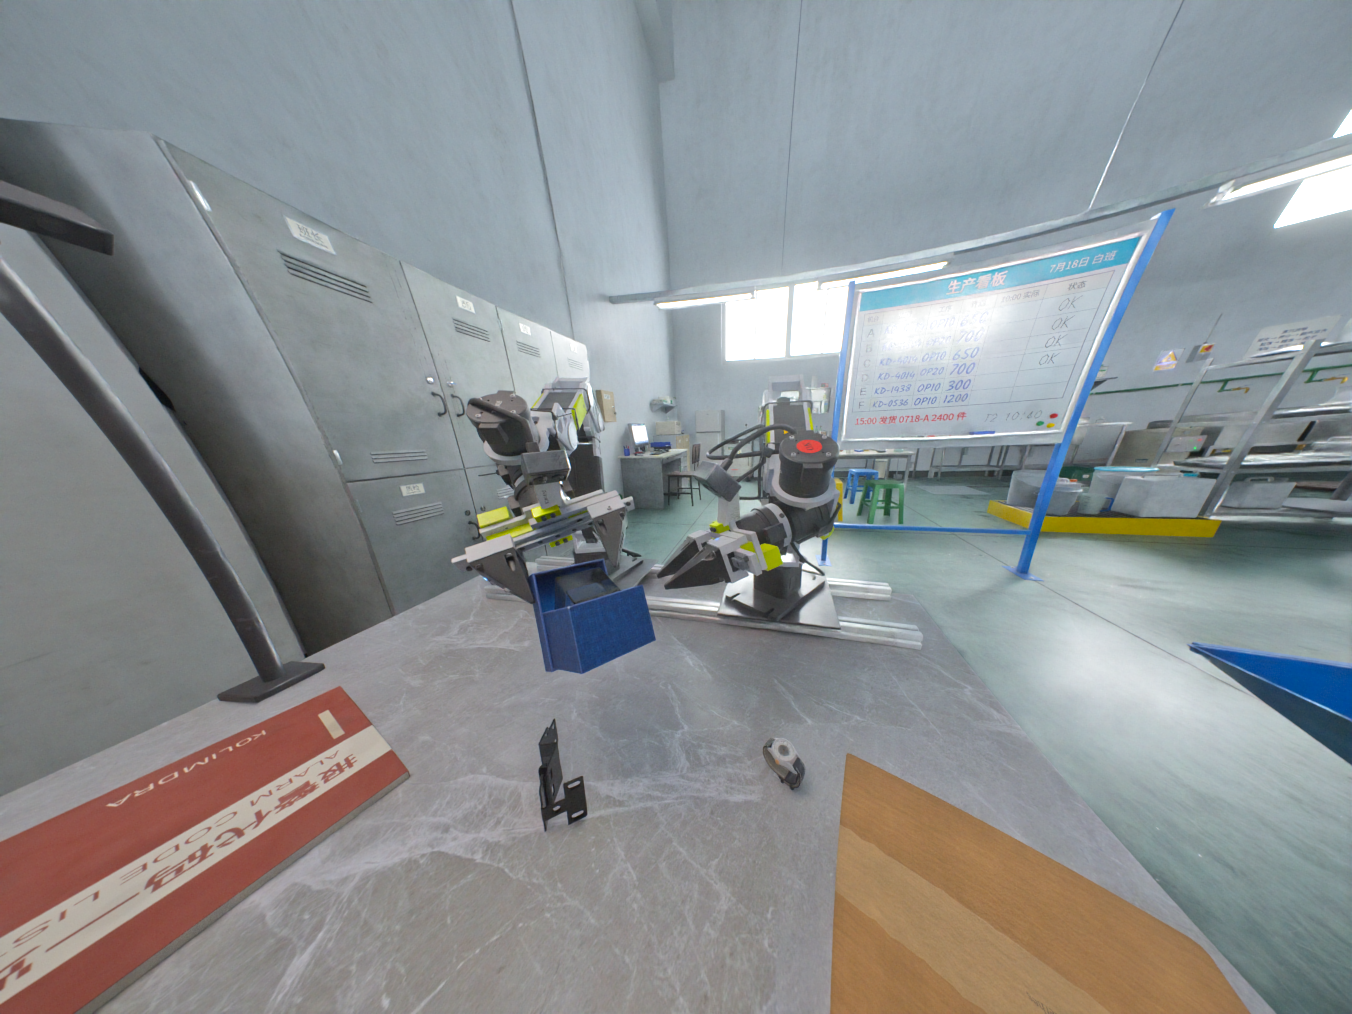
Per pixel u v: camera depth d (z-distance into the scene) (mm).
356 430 1309
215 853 359
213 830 377
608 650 292
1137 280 1930
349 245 1324
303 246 1222
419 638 649
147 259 1153
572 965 270
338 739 448
